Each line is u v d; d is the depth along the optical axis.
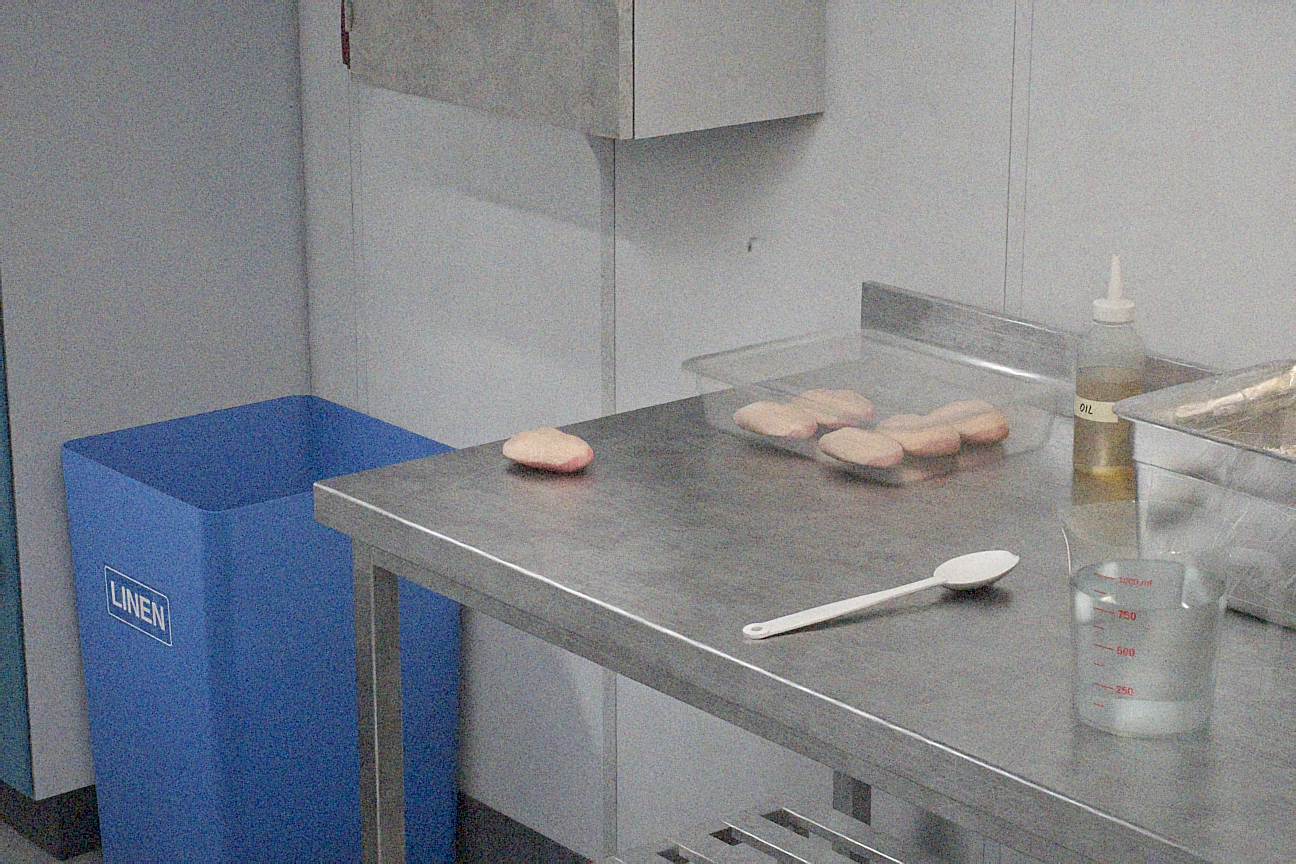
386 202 3.760
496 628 3.739
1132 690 1.982
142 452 3.777
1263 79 2.591
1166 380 2.689
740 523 2.469
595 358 3.462
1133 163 2.731
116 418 3.797
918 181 2.967
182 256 3.808
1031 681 2.102
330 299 3.913
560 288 3.492
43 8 3.594
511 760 3.768
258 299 3.903
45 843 3.920
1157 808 1.878
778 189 3.142
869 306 2.994
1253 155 2.616
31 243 3.656
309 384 3.990
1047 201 2.828
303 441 3.936
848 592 2.294
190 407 3.869
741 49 2.962
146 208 3.756
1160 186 2.710
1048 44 2.789
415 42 3.134
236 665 3.477
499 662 3.748
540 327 3.540
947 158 2.927
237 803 3.534
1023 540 2.424
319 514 2.588
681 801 3.489
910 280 3.003
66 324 3.716
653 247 3.334
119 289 3.756
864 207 3.038
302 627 3.528
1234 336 2.673
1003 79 2.845
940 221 2.952
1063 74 2.781
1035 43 2.802
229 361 3.894
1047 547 2.406
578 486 2.574
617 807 3.598
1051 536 2.435
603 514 2.493
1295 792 1.904
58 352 3.717
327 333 3.935
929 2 2.907
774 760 3.331
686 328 3.313
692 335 3.307
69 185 3.674
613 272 3.400
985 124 2.876
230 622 3.456
